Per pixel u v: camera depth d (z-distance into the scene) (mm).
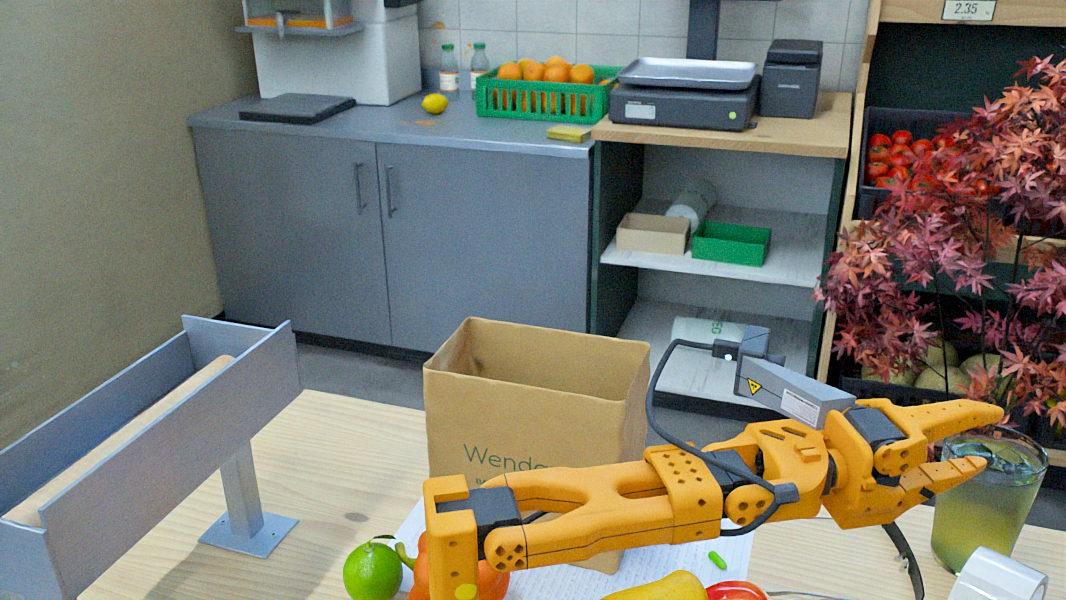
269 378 776
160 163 2663
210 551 863
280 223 2776
